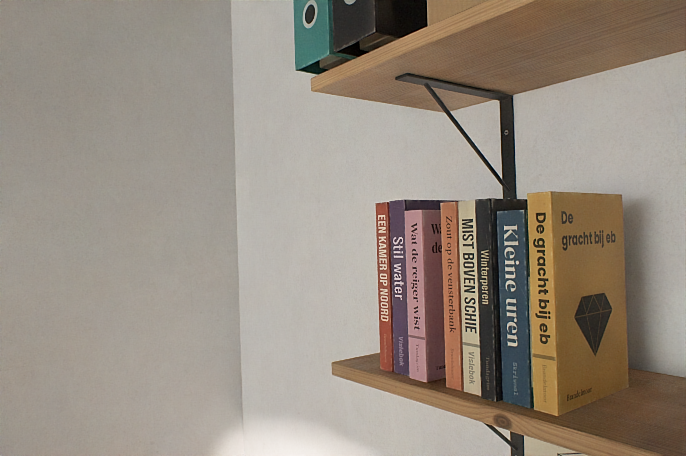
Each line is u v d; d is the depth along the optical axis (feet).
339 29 2.032
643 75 2.094
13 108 3.871
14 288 3.848
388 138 3.266
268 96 4.401
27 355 3.885
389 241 2.216
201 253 4.687
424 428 3.071
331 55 2.270
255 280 4.636
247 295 4.759
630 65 2.133
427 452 3.056
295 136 4.090
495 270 1.793
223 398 4.774
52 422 3.969
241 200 4.816
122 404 4.266
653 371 2.086
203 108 4.730
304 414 4.064
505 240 1.765
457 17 1.724
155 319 4.437
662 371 2.060
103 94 4.239
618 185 2.180
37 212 3.947
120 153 4.305
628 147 2.146
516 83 2.361
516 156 2.557
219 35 4.836
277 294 4.347
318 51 2.143
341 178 3.645
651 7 1.577
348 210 3.590
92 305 4.154
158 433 4.428
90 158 4.171
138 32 4.411
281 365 4.318
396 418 3.256
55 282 4.006
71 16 4.113
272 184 4.376
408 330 2.111
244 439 4.861
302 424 4.089
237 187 4.873
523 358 1.719
